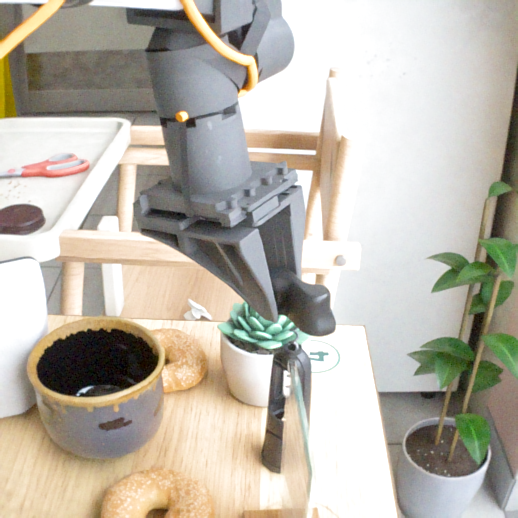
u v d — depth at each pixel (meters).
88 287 2.196
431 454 1.376
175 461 0.592
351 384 0.692
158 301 1.145
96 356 0.631
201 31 0.411
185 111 0.460
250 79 0.487
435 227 1.503
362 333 0.769
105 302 1.085
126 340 0.622
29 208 0.880
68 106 3.737
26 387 0.617
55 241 0.818
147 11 0.461
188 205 0.480
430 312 1.610
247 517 0.529
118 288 1.079
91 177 0.961
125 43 3.579
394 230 1.506
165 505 0.531
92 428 0.539
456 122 1.385
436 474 1.330
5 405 0.614
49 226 0.873
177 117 0.462
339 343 0.752
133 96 3.719
